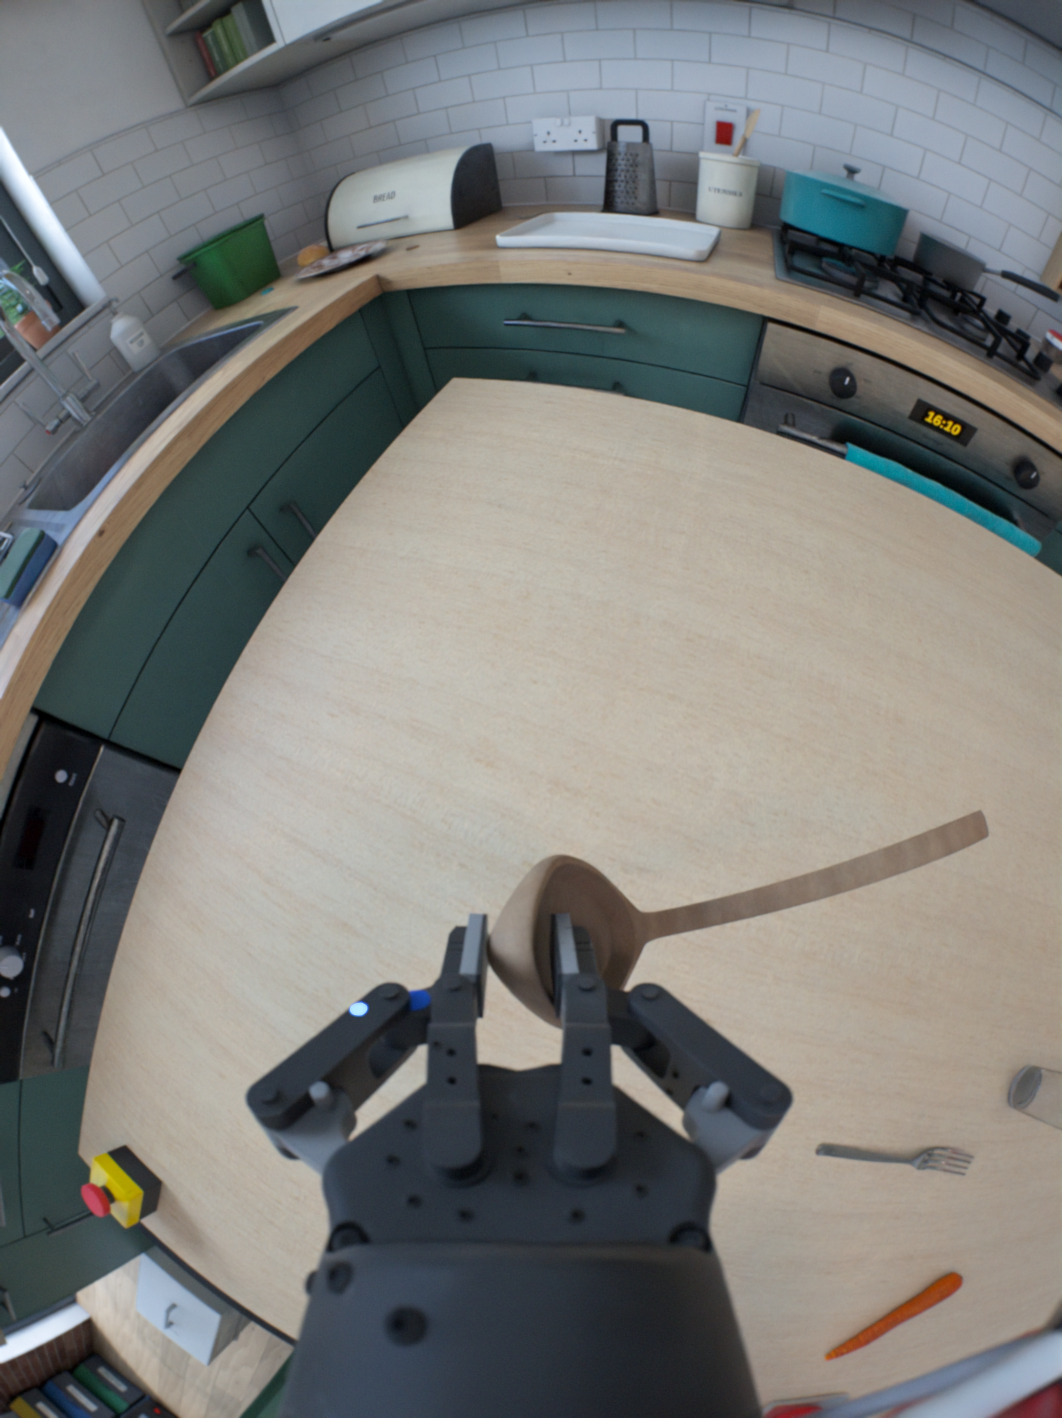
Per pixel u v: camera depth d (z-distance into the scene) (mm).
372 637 434
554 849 346
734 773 350
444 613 433
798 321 400
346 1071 89
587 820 351
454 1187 59
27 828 341
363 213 590
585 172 571
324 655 434
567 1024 102
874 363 393
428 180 520
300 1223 228
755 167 396
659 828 342
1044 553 469
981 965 249
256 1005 317
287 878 358
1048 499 370
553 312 563
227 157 420
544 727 382
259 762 401
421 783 376
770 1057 263
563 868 189
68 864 408
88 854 440
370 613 444
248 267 578
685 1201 53
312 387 580
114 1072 288
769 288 382
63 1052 330
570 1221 51
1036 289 242
